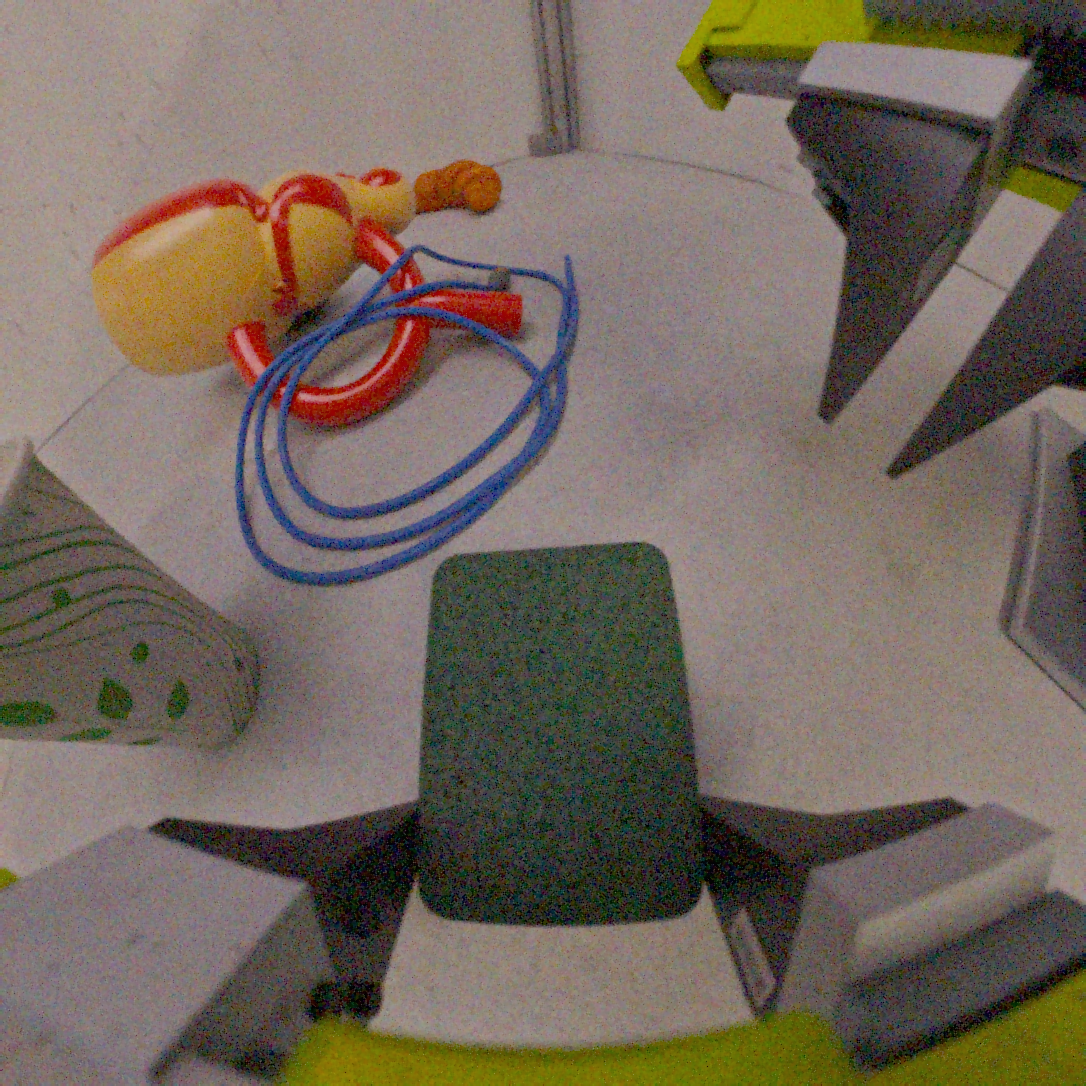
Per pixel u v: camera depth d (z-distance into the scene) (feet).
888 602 0.395
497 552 0.373
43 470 0.195
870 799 0.297
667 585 0.337
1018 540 0.394
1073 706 0.271
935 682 0.338
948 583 0.390
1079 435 0.436
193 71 0.657
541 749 0.285
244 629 0.479
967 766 0.283
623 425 0.572
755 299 0.725
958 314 0.695
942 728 0.311
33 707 0.166
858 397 0.561
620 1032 0.224
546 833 0.254
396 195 0.580
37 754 0.393
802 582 0.426
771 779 0.331
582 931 0.283
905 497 0.460
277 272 0.528
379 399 0.618
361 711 0.414
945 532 0.424
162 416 0.819
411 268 0.615
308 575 0.490
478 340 0.722
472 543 0.504
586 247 0.904
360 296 0.917
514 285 0.824
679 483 0.512
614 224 0.985
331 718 0.412
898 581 0.405
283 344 0.857
